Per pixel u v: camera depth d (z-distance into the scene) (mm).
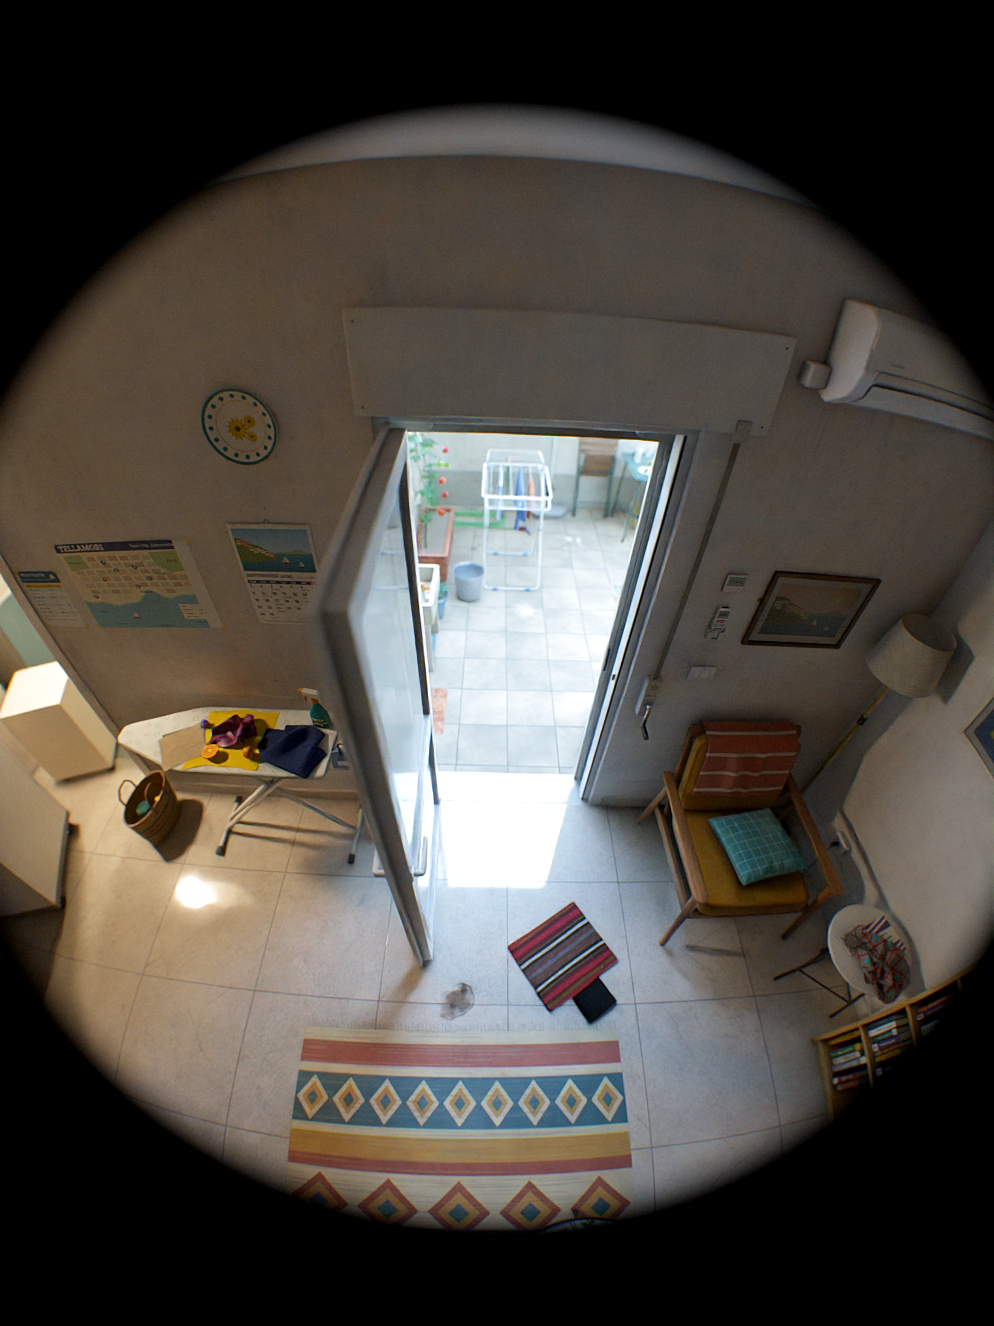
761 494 1554
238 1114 1764
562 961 2292
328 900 2481
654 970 2279
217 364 1283
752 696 2247
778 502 1571
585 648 3934
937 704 1845
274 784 2331
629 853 2719
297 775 2029
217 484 1543
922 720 1924
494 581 4564
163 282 1116
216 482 1538
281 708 2336
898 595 1820
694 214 1030
